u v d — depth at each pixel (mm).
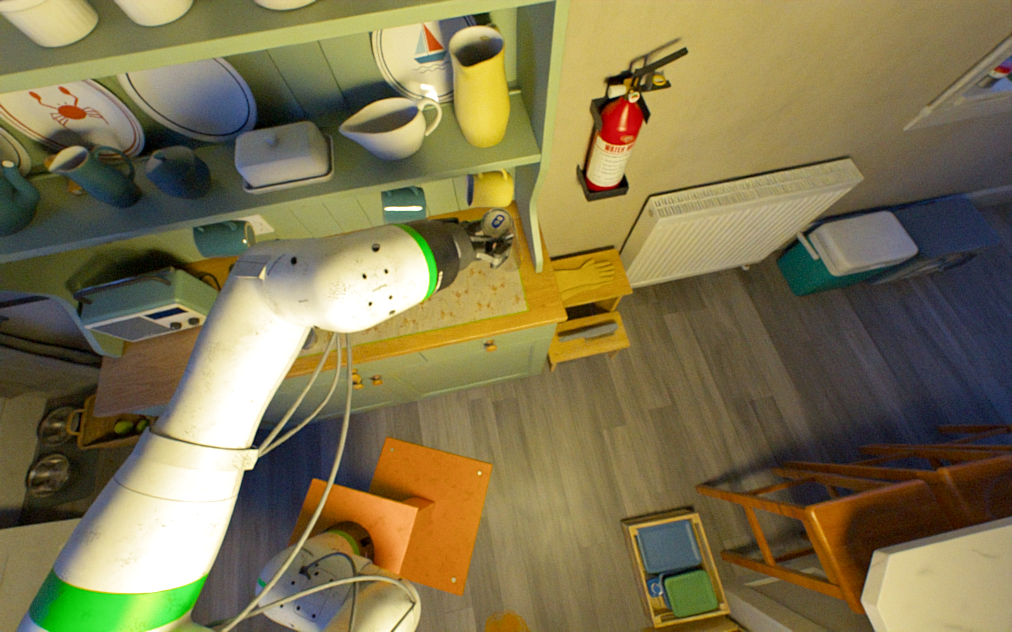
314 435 1796
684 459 1704
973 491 1049
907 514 1040
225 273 1117
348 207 1056
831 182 1323
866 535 1028
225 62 641
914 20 912
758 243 1660
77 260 969
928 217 1753
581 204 1332
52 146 704
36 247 687
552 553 1589
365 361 1021
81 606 309
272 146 674
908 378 1801
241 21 457
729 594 1422
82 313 917
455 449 1752
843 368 1828
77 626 306
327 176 704
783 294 1977
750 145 1223
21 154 707
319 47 669
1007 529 794
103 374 1015
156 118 698
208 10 467
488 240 564
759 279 2013
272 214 1020
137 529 332
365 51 690
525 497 1669
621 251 1741
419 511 1388
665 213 1296
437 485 1687
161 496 345
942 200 1942
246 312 398
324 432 1800
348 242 366
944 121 1295
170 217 701
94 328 924
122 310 916
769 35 869
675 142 1137
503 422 1789
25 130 673
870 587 785
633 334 1925
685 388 1818
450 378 1509
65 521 1539
